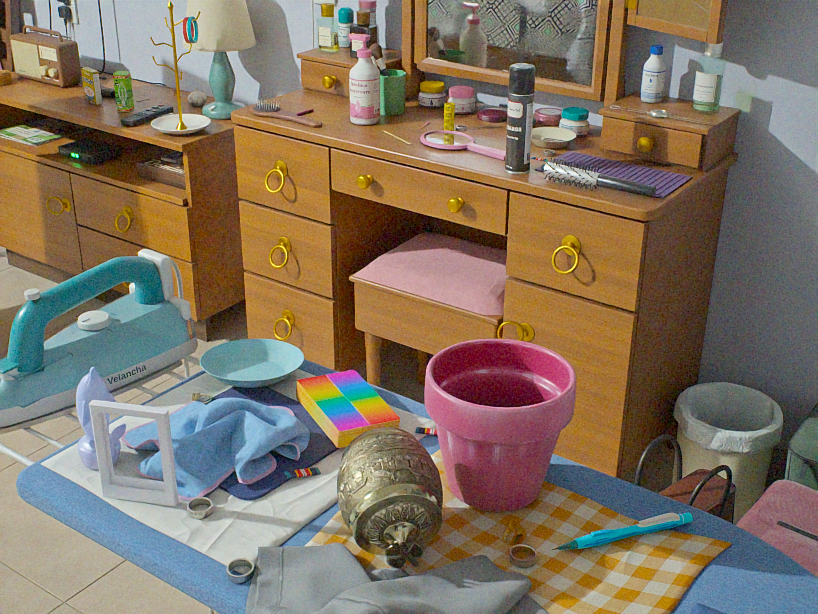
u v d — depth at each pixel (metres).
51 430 2.690
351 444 0.965
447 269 2.493
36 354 1.168
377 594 0.855
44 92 3.230
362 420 1.103
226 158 2.946
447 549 0.959
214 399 1.179
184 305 1.294
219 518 0.996
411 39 2.605
